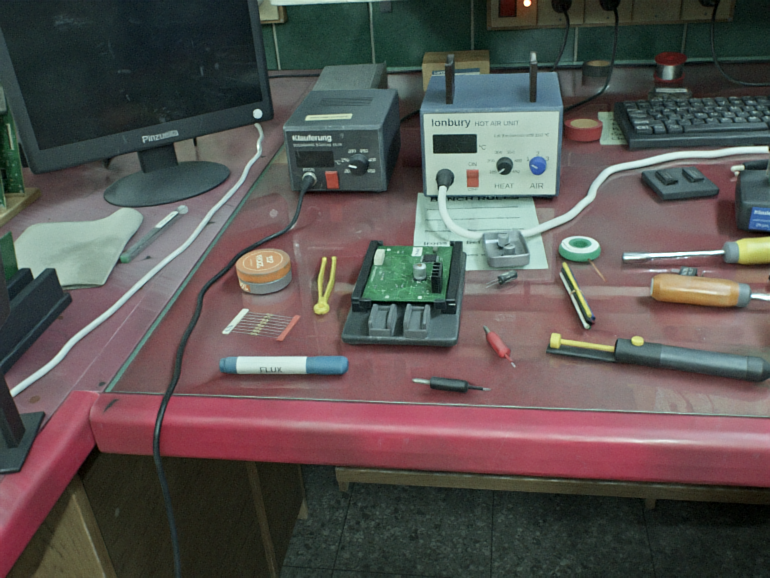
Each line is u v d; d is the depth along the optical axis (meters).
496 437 0.600
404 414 0.620
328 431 0.621
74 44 0.928
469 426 0.605
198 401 0.653
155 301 0.803
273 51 1.569
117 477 0.803
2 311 0.633
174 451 0.658
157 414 0.639
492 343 0.685
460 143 0.929
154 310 0.788
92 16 0.926
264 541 1.300
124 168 1.150
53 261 0.887
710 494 1.408
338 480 1.524
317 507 1.605
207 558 1.050
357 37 1.531
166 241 0.925
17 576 0.801
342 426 0.620
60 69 0.932
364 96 1.062
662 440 0.582
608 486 1.433
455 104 0.923
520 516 1.547
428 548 1.494
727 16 1.384
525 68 1.467
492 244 0.858
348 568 1.466
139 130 1.011
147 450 0.662
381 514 1.577
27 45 0.904
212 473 1.064
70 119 0.962
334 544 1.518
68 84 0.944
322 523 1.566
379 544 1.510
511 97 0.932
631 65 1.434
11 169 1.043
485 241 0.840
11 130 1.027
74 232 0.949
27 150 0.953
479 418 0.610
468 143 0.927
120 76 0.970
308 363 0.667
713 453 0.577
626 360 0.650
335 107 1.028
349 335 0.703
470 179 0.946
